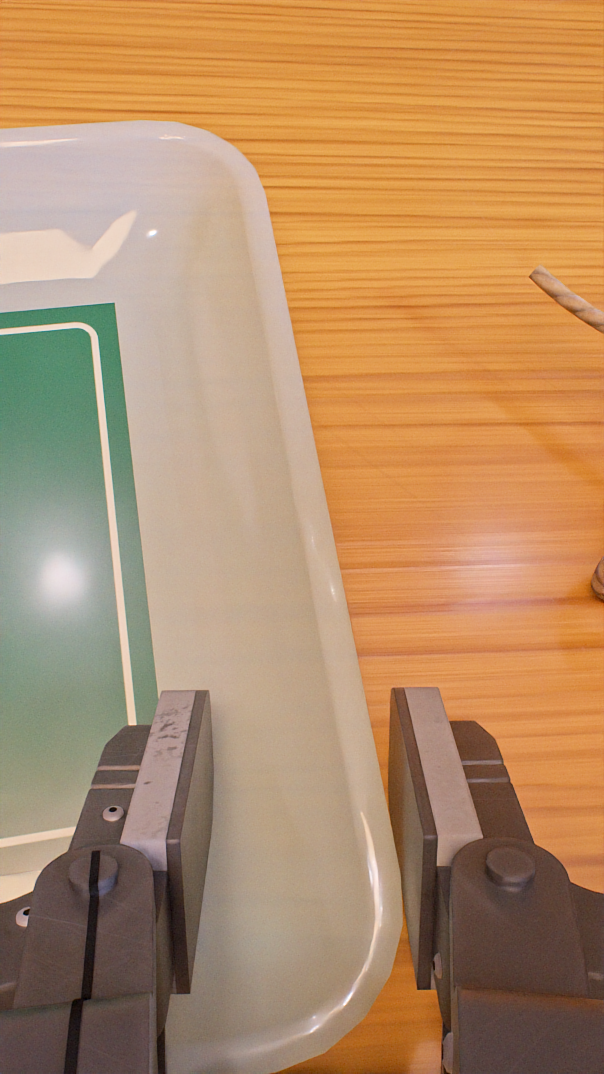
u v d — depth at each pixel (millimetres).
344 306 187
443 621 162
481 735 129
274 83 211
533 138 210
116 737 129
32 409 165
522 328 189
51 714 144
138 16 216
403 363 183
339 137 206
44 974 83
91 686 146
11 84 204
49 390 167
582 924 95
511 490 173
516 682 158
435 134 208
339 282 190
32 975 83
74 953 85
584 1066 68
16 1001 80
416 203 200
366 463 173
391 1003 137
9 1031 71
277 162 201
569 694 158
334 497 170
